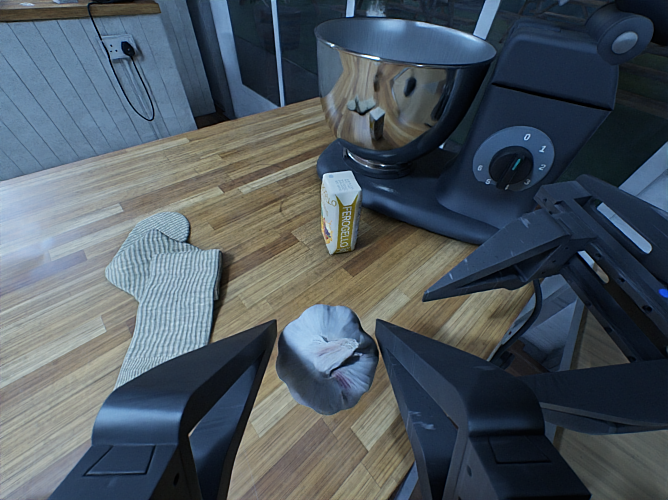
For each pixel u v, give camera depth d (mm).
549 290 1080
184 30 2073
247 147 513
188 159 474
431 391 81
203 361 83
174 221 369
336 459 217
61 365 248
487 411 64
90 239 344
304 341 118
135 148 485
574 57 243
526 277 167
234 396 102
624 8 234
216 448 87
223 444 88
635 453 345
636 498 315
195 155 484
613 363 420
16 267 311
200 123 2425
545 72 258
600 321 142
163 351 258
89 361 252
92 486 52
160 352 257
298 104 657
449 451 88
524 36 249
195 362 82
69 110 1337
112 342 264
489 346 288
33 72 1191
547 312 686
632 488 321
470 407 64
